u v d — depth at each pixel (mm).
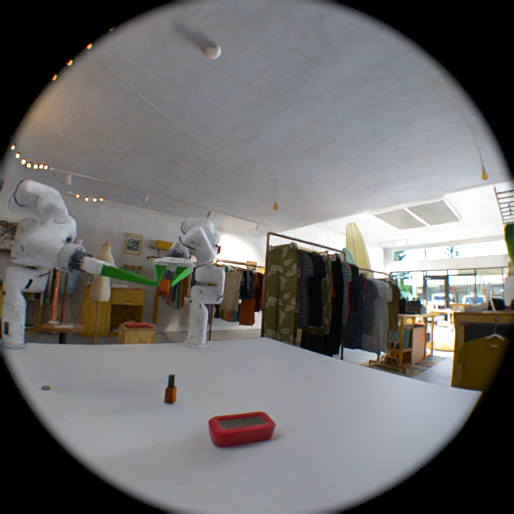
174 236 5370
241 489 303
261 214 4764
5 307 726
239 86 1725
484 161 2192
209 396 628
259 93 1785
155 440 404
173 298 4747
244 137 2376
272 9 1105
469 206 5556
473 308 1627
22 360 641
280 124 2141
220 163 2921
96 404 498
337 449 413
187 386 681
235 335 5289
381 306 2835
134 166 3084
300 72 1554
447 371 3038
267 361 1010
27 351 737
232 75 1623
